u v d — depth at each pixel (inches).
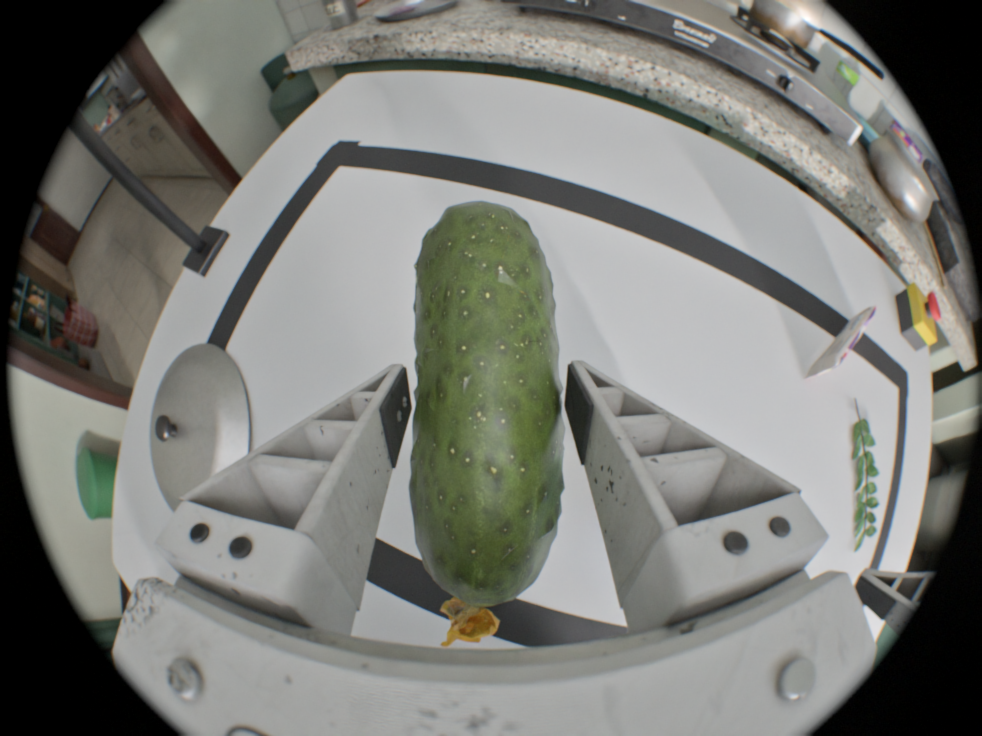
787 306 9.81
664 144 12.19
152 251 52.07
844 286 9.92
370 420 2.96
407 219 11.48
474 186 11.73
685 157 11.95
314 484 2.29
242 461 2.21
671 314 9.97
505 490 3.37
